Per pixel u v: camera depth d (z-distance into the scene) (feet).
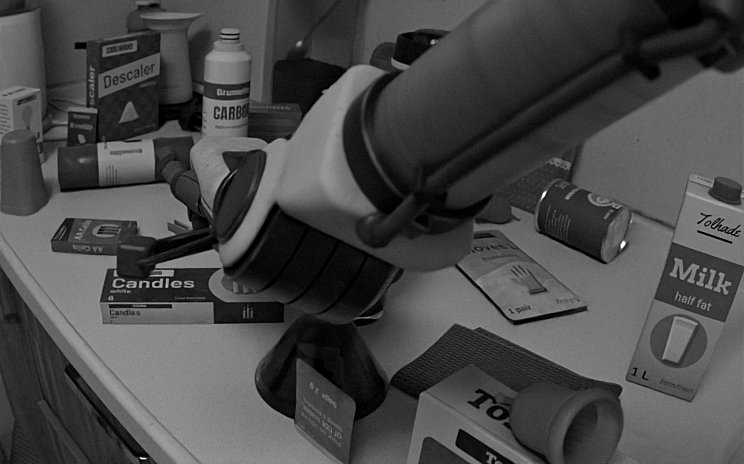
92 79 3.051
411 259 0.800
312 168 0.748
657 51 0.444
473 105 0.607
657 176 2.730
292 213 0.798
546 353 1.965
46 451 3.681
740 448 1.679
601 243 2.509
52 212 2.439
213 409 1.561
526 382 1.756
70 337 1.712
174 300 1.851
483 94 0.595
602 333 2.099
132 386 1.583
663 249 2.720
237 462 1.405
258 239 0.873
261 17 3.595
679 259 1.660
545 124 0.556
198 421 1.510
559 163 2.947
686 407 1.741
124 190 2.723
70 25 3.799
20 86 2.806
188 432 1.468
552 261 2.564
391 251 0.792
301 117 3.242
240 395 1.629
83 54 3.972
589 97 0.518
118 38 3.078
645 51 0.454
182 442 1.432
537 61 0.543
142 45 3.214
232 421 1.532
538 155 0.632
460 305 2.182
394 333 1.987
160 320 1.856
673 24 0.440
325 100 0.828
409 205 0.686
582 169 2.979
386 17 3.506
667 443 1.588
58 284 1.964
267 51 3.675
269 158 0.910
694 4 0.419
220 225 0.940
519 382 1.753
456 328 1.974
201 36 4.030
